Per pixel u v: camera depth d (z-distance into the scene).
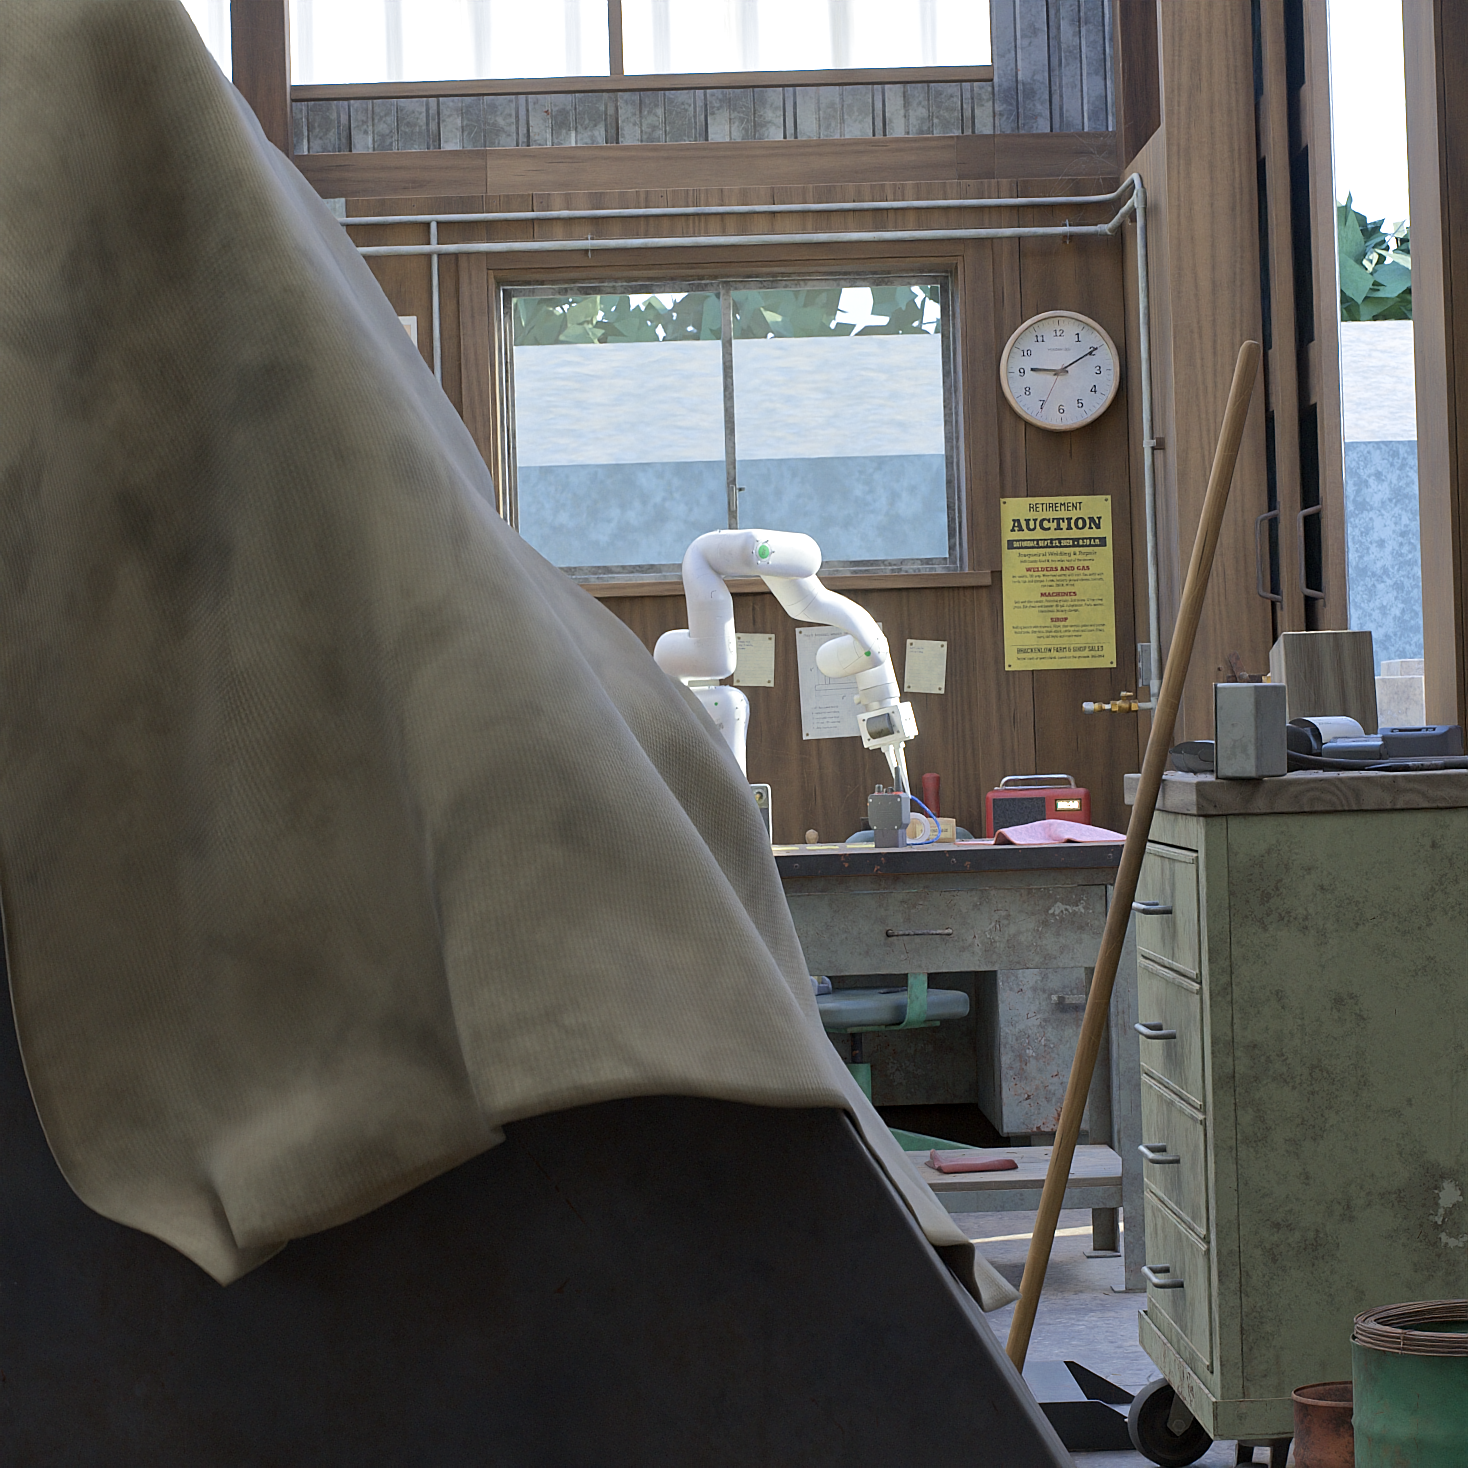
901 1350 1.603
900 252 9.534
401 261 9.530
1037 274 9.556
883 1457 1.603
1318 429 8.491
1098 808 9.558
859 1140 1.606
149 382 1.595
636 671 1.896
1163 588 8.982
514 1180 1.601
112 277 1.588
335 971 1.576
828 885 7.072
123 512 1.594
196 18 9.713
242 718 1.563
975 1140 9.553
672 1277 1.602
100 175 1.578
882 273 9.690
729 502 9.691
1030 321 9.510
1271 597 8.618
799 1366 1.603
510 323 9.682
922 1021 8.556
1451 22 5.660
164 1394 1.598
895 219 9.550
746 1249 1.602
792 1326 1.603
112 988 1.591
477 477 2.079
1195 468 8.692
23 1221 1.597
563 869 1.543
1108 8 9.750
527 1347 1.601
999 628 9.554
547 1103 1.503
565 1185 1.601
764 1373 1.603
